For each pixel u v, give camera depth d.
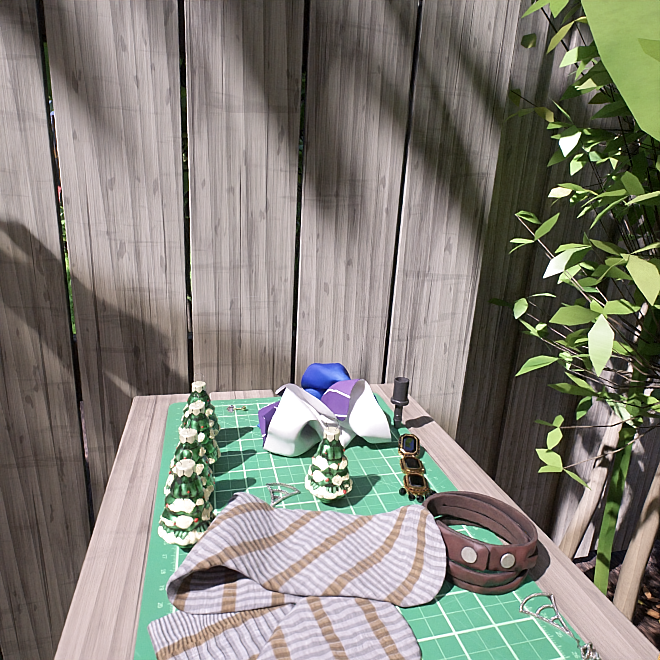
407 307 0.724
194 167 0.596
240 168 0.609
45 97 0.537
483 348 1.023
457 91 0.647
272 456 0.428
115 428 0.668
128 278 0.614
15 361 0.609
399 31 0.608
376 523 0.341
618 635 0.274
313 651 0.242
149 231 0.604
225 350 0.675
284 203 0.635
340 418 0.432
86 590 0.283
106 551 0.313
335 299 0.693
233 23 0.561
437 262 0.714
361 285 0.696
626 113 0.520
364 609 0.271
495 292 0.989
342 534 0.325
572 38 0.880
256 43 0.573
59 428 0.648
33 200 0.562
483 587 0.290
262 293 0.664
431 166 0.669
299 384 0.718
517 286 1.015
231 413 0.503
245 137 0.600
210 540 0.286
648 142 0.657
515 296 1.021
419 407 0.549
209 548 0.279
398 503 0.374
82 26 0.526
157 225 0.604
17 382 0.617
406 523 0.325
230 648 0.245
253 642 0.248
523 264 1.003
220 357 0.676
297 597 0.276
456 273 0.728
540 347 1.059
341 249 0.673
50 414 0.640
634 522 1.313
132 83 0.553
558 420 0.754
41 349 0.613
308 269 0.670
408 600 0.280
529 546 0.290
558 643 0.263
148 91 0.559
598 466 1.040
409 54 0.619
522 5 0.833
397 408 0.483
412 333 0.739
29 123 0.539
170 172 0.590
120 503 0.359
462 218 0.704
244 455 0.427
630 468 1.245
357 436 0.471
